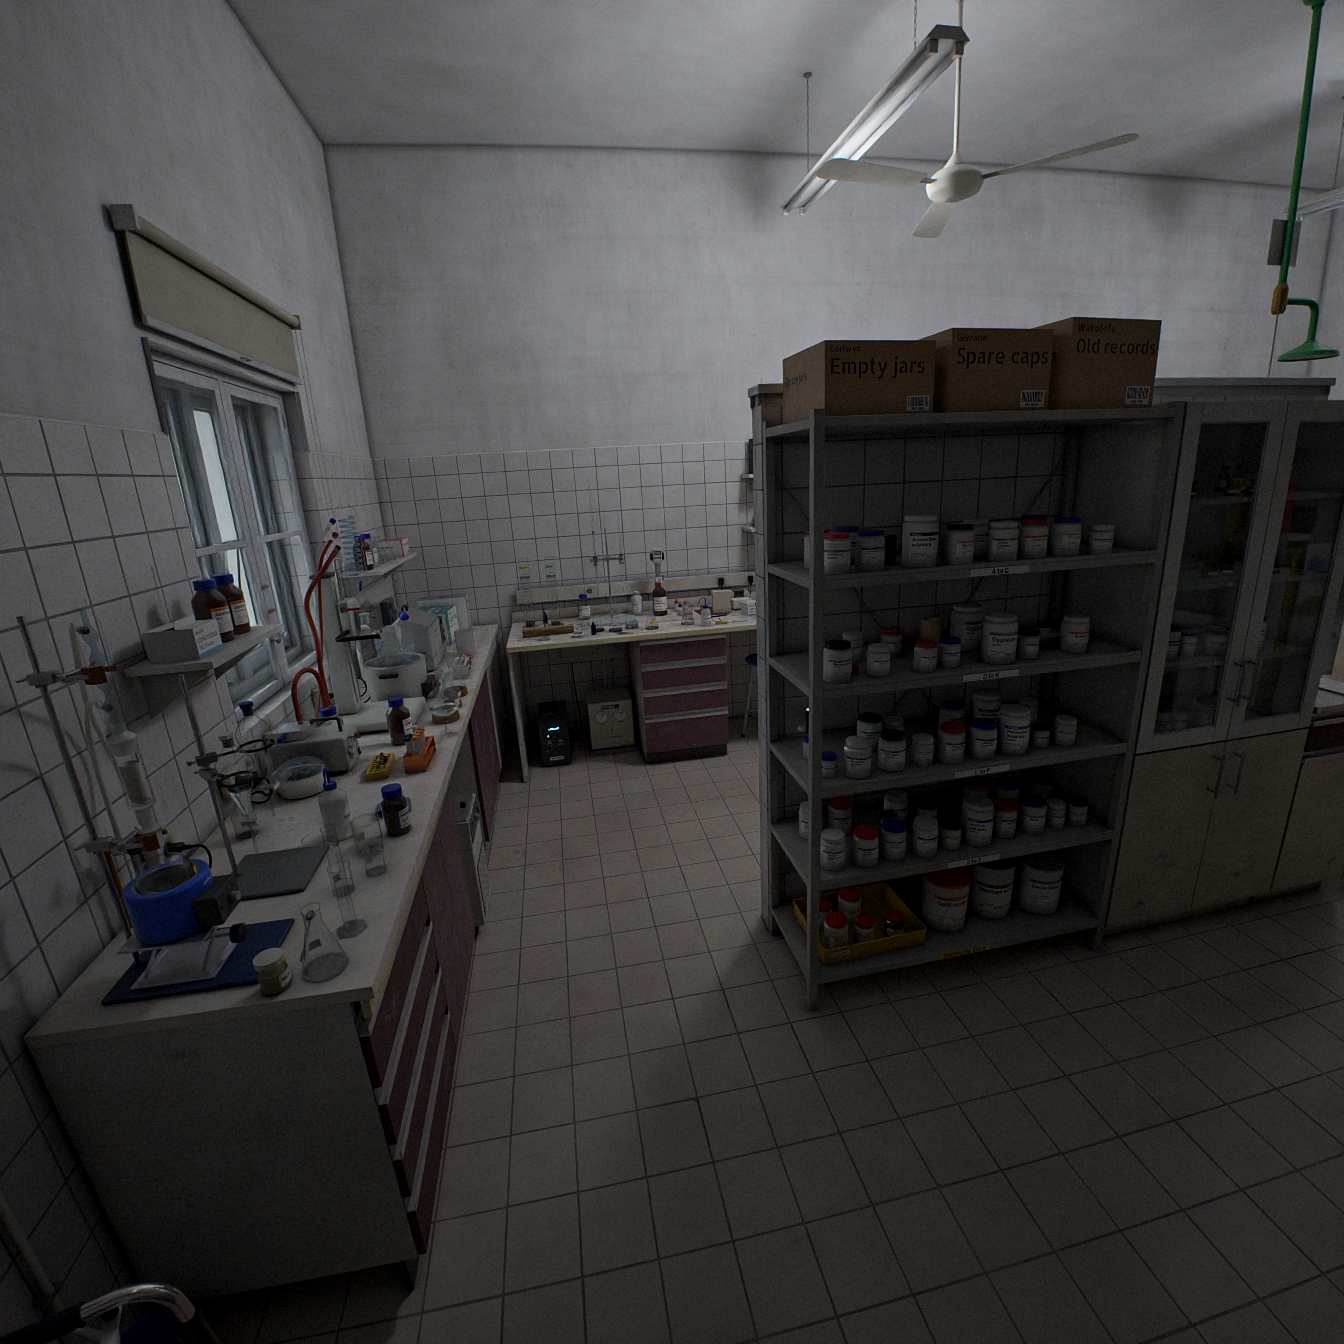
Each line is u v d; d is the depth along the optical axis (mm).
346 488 3552
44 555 1367
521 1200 1709
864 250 4366
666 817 3657
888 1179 1712
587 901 2959
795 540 2274
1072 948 2496
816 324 4439
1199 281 4868
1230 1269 1444
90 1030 1185
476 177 3844
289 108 3144
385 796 1795
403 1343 1409
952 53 2220
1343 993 2180
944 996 2311
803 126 3784
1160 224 4692
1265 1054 1982
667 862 3228
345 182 3726
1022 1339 1358
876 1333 1389
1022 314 4684
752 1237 1597
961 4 2646
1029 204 4482
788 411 2024
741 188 4126
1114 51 3119
